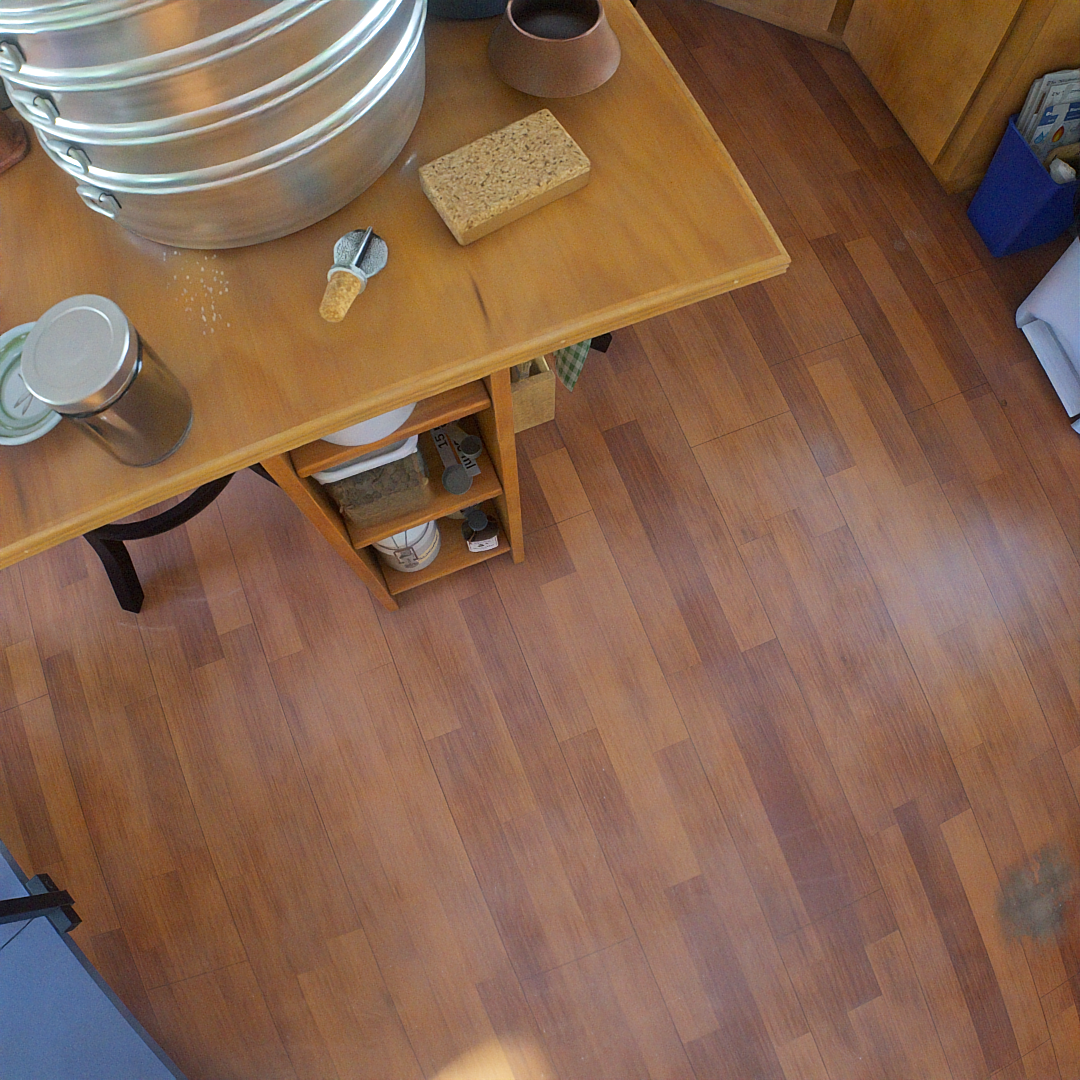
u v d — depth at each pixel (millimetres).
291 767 1455
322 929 1389
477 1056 1338
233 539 1551
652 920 1394
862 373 1627
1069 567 1535
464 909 1399
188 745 1462
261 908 1396
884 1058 1326
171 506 1566
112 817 1430
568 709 1479
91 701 1479
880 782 1445
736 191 679
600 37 651
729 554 1543
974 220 1697
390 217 673
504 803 1441
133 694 1483
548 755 1460
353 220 672
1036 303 1565
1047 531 1552
